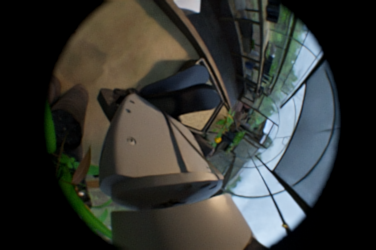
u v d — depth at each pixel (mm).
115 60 152
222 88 563
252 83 2527
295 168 577
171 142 69
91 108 156
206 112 541
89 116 157
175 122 119
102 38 90
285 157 922
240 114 5764
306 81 854
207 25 985
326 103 319
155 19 145
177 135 87
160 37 197
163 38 205
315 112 501
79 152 86
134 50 173
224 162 11174
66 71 60
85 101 102
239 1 507
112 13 62
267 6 343
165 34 199
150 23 146
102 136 214
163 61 258
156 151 50
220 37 1324
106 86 170
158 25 165
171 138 74
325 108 333
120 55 154
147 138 54
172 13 141
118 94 90
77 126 69
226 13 956
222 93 649
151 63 234
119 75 184
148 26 150
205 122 600
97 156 214
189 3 237
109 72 158
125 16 89
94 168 75
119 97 99
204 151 496
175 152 62
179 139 83
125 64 180
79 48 60
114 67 161
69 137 59
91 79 126
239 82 3289
